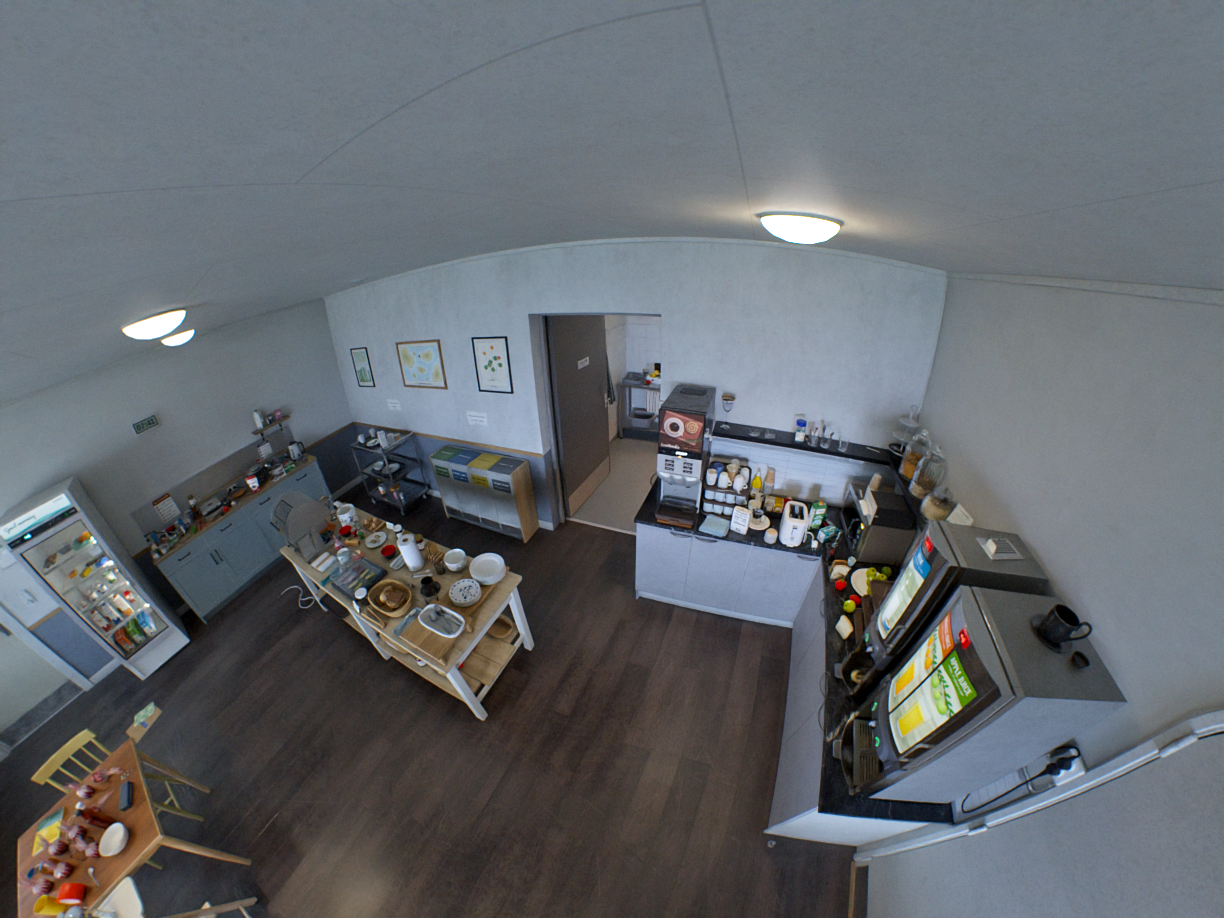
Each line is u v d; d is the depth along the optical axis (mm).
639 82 264
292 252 771
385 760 1681
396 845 1228
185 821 915
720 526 2405
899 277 1655
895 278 1670
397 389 3824
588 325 3566
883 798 828
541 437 3336
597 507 4179
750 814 1427
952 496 1366
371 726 1874
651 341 5237
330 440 4229
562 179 671
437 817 1421
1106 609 453
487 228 1282
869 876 892
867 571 1860
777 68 208
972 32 92
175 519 2311
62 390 1214
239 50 97
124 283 372
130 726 1234
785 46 173
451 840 1315
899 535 1812
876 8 106
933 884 578
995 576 764
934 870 613
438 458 3593
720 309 2243
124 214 190
